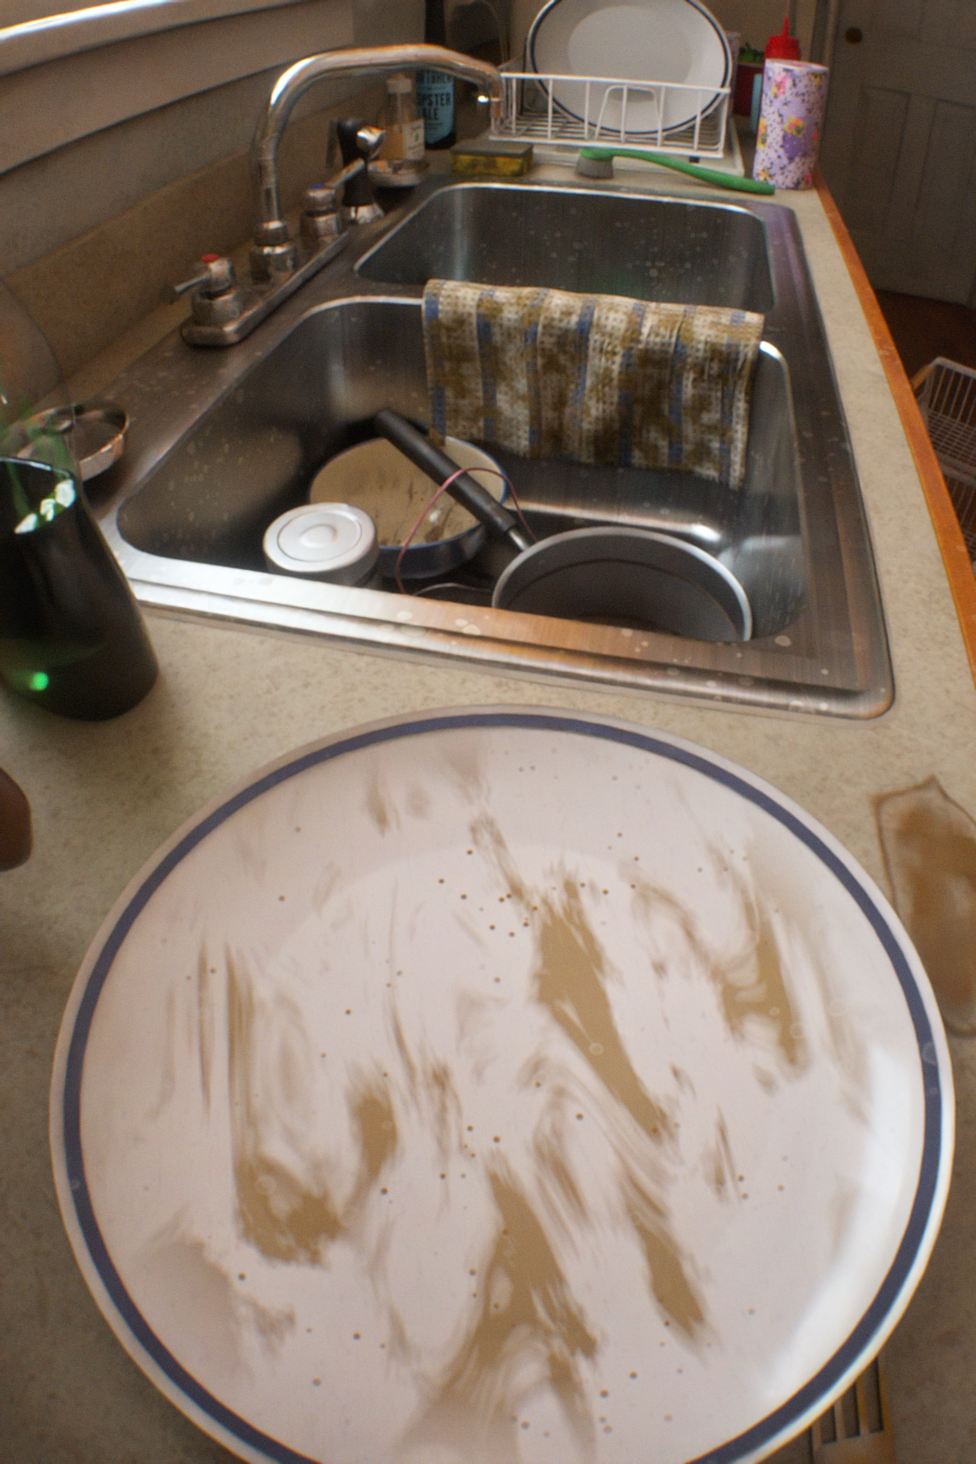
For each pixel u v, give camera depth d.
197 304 0.596
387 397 0.732
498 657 0.368
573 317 0.652
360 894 0.269
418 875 0.275
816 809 0.313
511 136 1.080
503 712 0.312
